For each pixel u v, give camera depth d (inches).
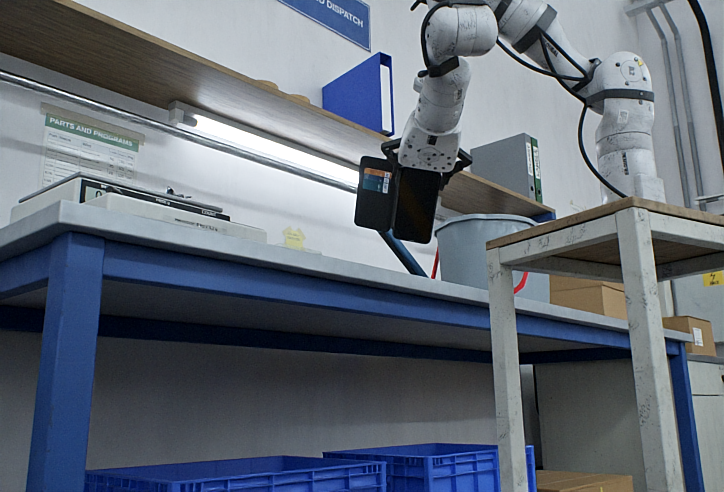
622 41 202.57
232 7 85.95
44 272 35.05
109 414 64.27
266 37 89.55
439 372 104.33
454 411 105.36
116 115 62.32
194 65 65.29
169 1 78.66
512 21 46.04
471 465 68.47
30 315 57.71
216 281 39.33
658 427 32.56
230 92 70.97
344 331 79.10
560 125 156.51
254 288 41.34
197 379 72.14
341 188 83.91
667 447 32.38
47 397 31.21
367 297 48.97
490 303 44.04
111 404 64.60
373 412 91.60
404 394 97.14
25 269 36.89
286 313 63.32
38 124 64.32
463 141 122.53
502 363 42.39
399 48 112.60
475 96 128.94
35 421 31.62
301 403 82.36
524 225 73.97
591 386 111.40
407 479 64.16
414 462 63.62
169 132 66.32
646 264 34.77
